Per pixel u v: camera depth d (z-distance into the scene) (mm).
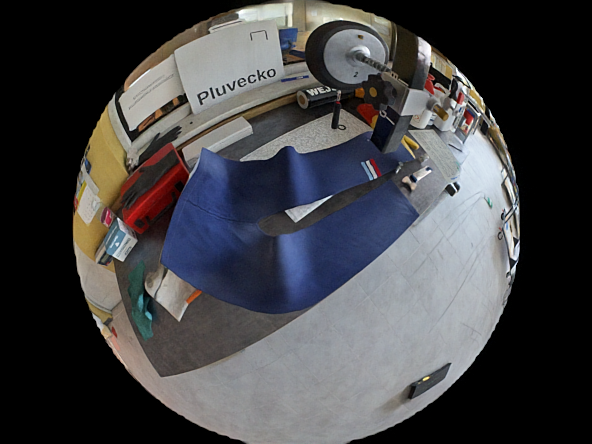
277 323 416
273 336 1124
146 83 364
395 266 1299
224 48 463
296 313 426
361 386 936
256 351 1076
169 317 406
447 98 155
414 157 595
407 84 165
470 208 1500
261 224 516
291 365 1037
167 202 518
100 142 281
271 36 508
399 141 277
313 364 1038
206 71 516
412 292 1211
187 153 584
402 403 761
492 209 1505
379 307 1185
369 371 988
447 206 1505
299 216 520
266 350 1082
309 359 1055
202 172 447
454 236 1376
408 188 563
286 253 422
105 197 475
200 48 395
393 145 282
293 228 511
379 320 1147
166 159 483
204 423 591
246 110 696
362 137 593
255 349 1082
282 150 541
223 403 848
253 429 704
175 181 491
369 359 1031
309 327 1148
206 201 479
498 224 1413
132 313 392
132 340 966
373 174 576
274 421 791
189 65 441
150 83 385
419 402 676
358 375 982
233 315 421
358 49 250
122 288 423
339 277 456
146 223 495
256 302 433
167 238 421
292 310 424
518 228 1130
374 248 484
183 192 431
